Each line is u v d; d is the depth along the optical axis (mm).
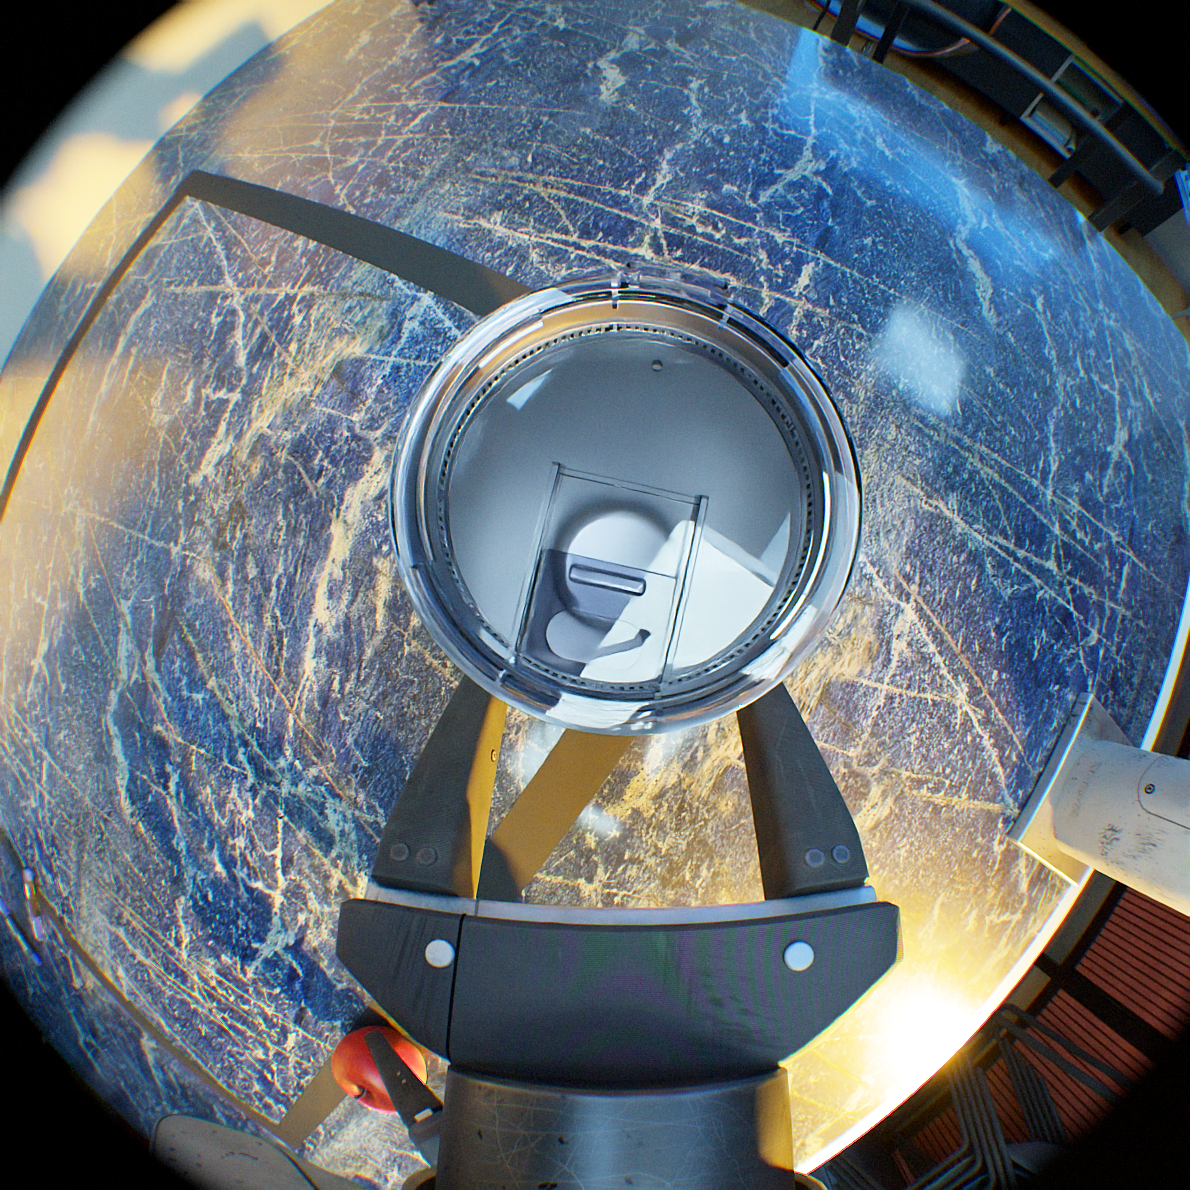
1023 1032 588
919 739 249
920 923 243
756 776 115
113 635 253
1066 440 258
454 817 98
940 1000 239
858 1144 805
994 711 250
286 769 249
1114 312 265
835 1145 233
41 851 242
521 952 72
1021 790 247
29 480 259
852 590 253
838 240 264
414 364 260
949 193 269
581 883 246
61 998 229
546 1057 57
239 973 241
